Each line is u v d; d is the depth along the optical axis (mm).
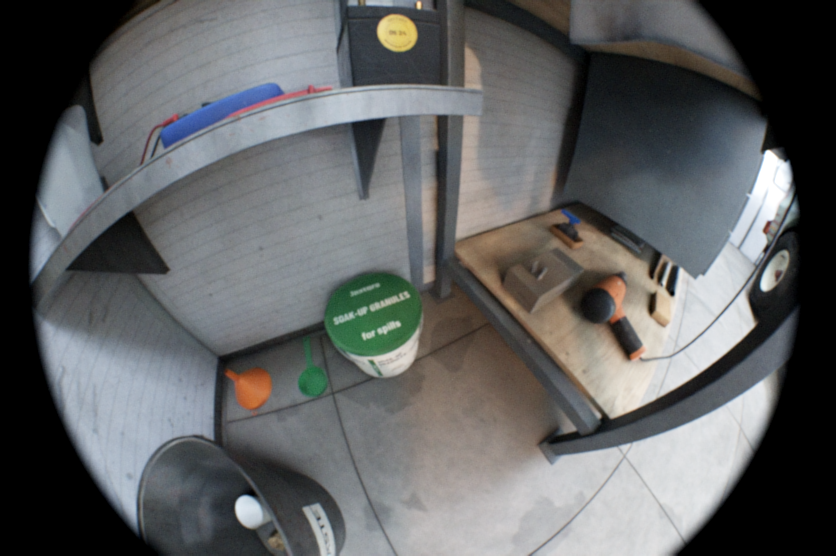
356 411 451
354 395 484
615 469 241
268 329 542
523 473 308
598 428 227
